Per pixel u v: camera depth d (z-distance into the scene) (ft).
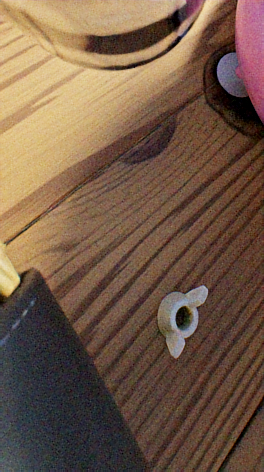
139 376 0.839
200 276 0.933
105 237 0.893
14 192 0.863
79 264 0.861
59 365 0.251
